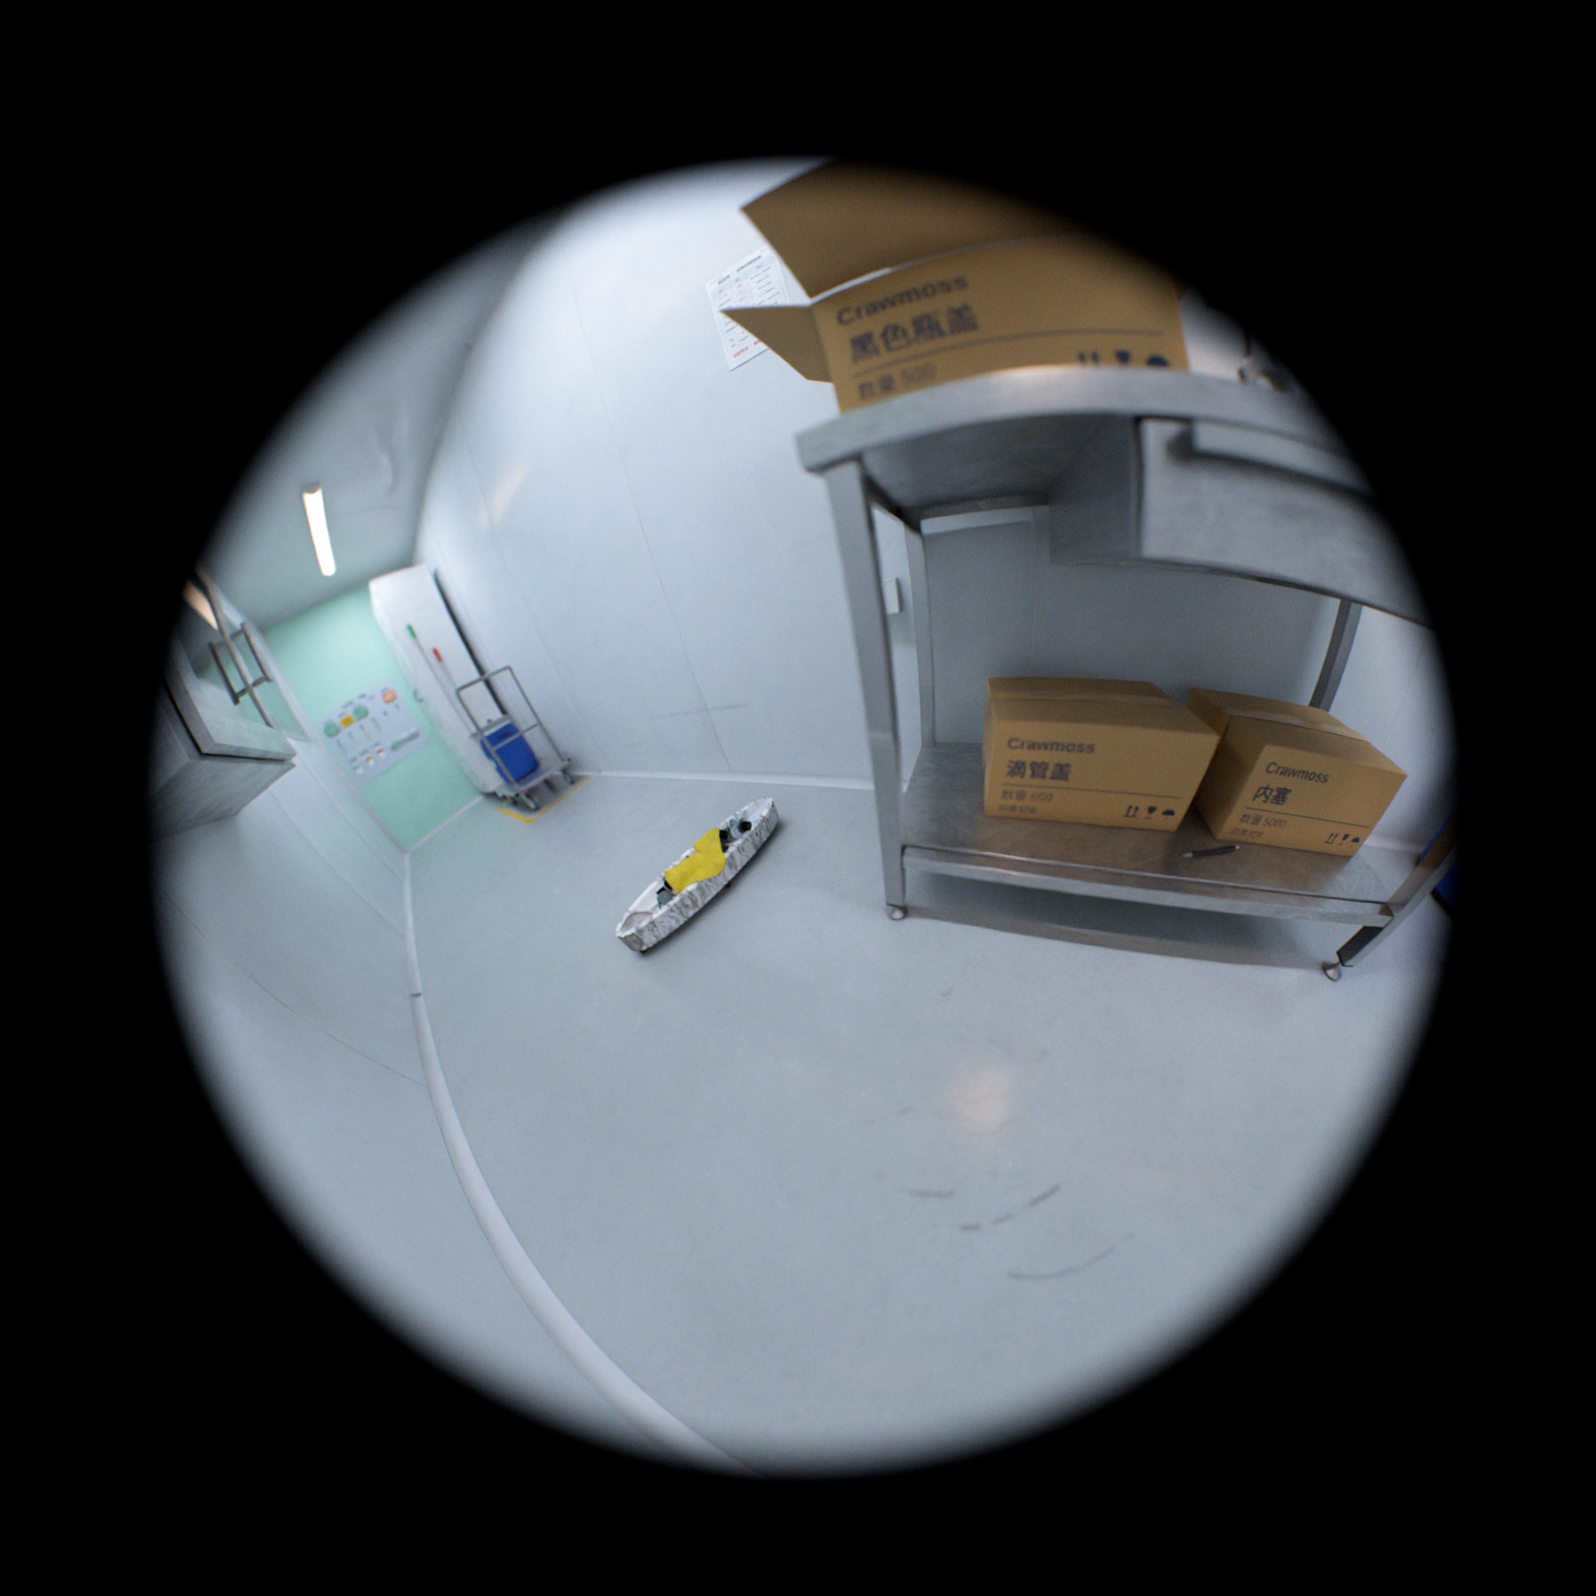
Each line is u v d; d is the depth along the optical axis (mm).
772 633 931
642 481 729
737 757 1359
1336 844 222
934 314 130
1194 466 103
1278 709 311
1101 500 217
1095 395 107
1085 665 613
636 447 654
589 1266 233
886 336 162
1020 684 589
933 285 106
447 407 580
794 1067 485
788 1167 360
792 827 1041
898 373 188
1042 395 127
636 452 666
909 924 664
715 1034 557
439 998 708
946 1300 179
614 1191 337
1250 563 118
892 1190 311
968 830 572
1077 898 592
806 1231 284
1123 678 582
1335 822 214
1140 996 400
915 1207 286
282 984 224
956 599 666
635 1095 474
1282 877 271
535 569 1128
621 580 1010
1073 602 547
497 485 865
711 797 1343
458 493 949
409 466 761
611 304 317
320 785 986
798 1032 534
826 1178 340
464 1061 534
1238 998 307
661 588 973
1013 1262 194
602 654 1312
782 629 909
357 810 1456
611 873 1064
